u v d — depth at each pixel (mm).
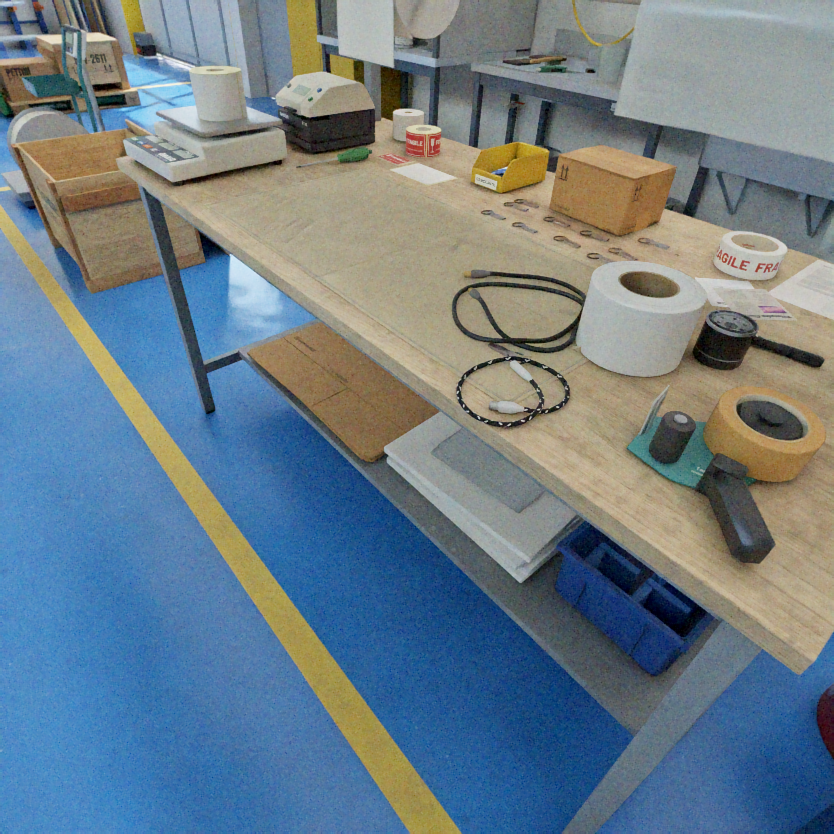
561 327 877
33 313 2594
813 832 853
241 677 1329
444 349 822
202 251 3003
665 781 1182
